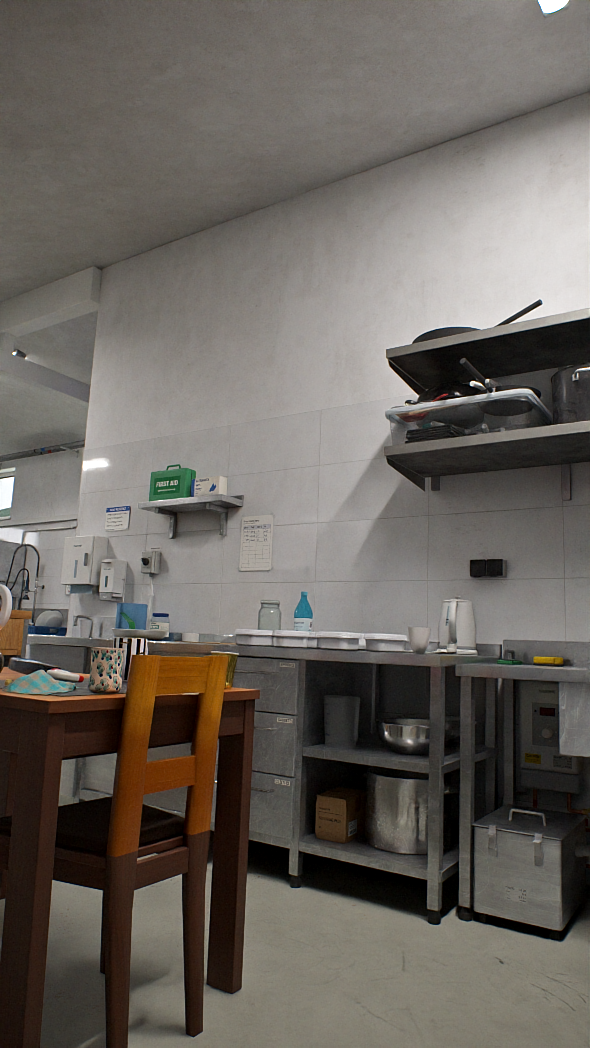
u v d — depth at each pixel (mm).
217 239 4325
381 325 3566
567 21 2664
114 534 4391
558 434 2526
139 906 2326
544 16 2513
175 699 1646
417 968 1952
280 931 2175
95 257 4708
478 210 3368
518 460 2886
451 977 1903
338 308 3731
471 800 2374
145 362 4501
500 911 2259
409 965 1969
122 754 1477
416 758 2492
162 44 2656
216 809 1882
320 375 3724
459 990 1829
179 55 2728
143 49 2676
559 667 2544
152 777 1543
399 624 3242
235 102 3072
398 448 2874
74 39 2587
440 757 2358
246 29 2607
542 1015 1709
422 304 3455
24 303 5251
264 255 4087
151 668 1524
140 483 4337
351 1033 1604
